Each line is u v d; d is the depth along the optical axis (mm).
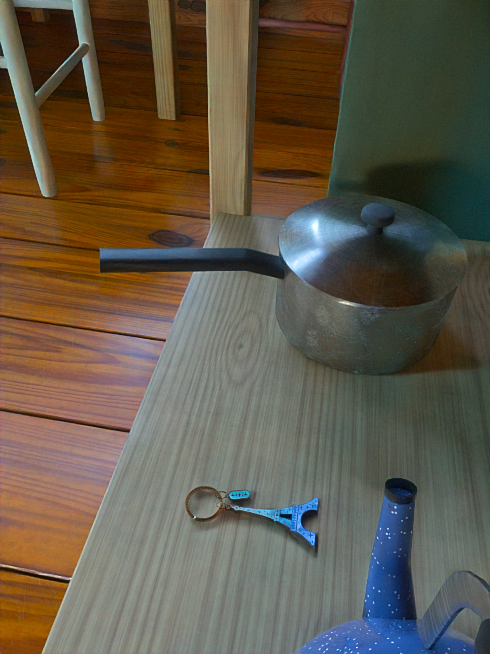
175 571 403
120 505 439
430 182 782
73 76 1543
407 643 270
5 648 523
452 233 554
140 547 415
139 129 1318
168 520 431
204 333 580
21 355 790
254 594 393
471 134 725
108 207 1072
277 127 1348
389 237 521
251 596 392
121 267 492
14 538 599
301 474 464
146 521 430
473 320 607
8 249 967
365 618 326
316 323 518
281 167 1206
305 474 464
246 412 508
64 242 986
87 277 918
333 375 543
